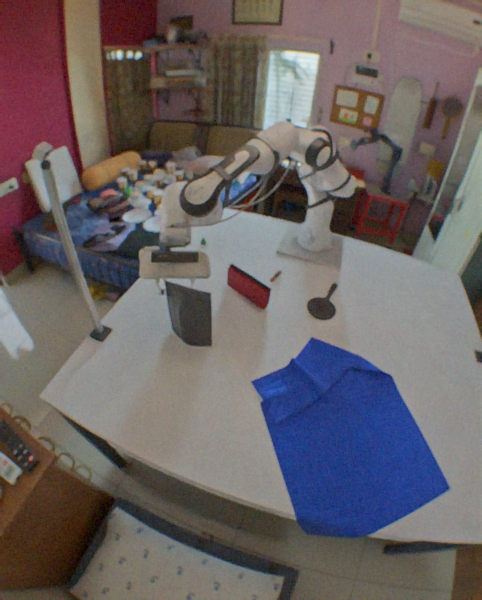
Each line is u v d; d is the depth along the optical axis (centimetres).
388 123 233.3
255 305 104.4
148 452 63.9
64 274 224.4
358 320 102.0
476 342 96.4
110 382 77.2
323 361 87.7
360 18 178.9
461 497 54.3
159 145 308.3
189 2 212.7
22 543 45.0
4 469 47.6
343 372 83.7
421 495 56.3
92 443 94.8
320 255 129.1
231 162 69.1
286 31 211.7
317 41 209.3
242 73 245.7
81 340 176.3
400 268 129.7
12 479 46.5
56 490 57.5
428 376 84.4
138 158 274.2
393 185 276.9
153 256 71.4
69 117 206.3
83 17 156.6
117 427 67.7
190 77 252.4
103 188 243.7
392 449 66.4
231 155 69.7
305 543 101.2
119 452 127.4
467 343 95.8
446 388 80.8
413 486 58.3
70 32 155.6
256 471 62.7
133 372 80.5
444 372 85.6
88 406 70.8
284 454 66.0
